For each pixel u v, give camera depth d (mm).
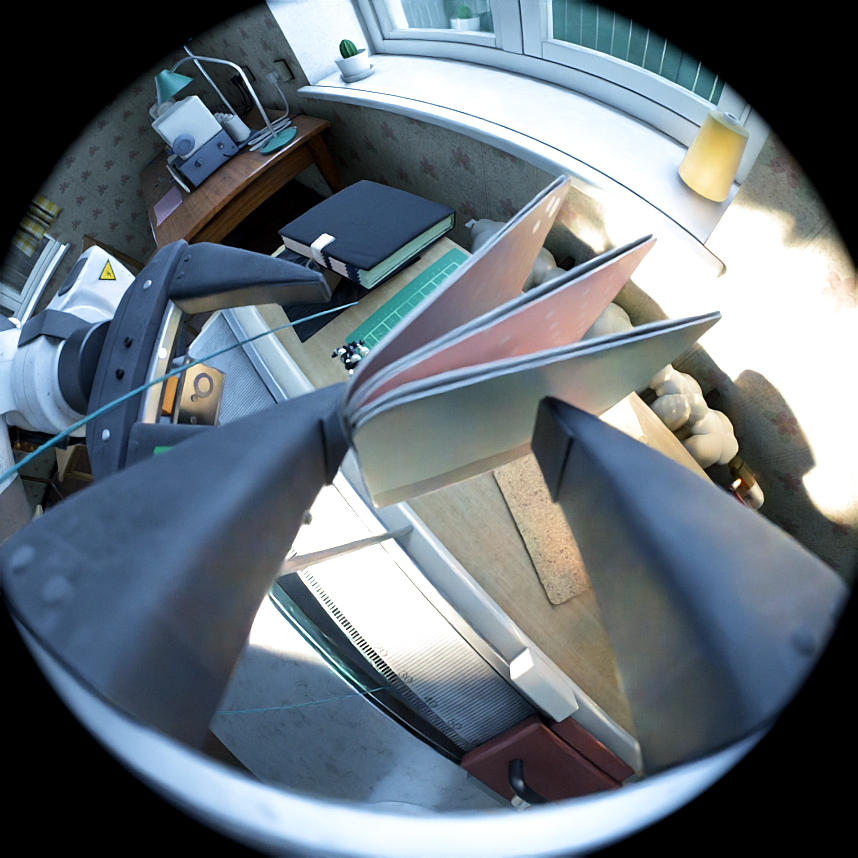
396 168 782
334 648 433
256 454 53
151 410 138
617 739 269
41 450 50
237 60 627
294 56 499
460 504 430
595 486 58
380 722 355
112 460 117
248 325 505
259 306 574
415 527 386
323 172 849
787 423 336
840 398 210
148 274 139
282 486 55
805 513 361
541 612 380
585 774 237
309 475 68
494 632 342
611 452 61
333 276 520
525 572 396
